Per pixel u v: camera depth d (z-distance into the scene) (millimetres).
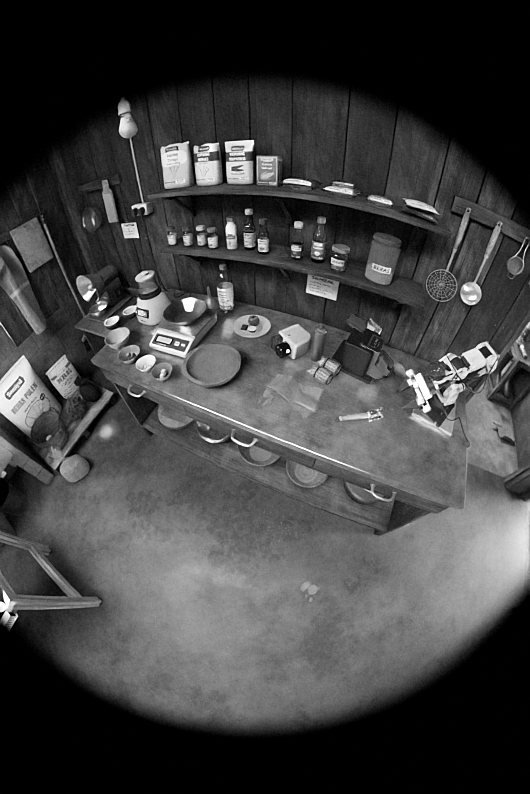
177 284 1522
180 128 727
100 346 1878
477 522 1337
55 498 1542
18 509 1383
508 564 1103
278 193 714
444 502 754
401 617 1069
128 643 1017
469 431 1777
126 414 1979
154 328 1325
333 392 1040
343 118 530
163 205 1097
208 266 1325
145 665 944
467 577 1130
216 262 1284
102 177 1027
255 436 1018
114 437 1855
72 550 1332
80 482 1630
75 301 1795
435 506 822
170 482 1652
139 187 1029
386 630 1036
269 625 1125
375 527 1307
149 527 1470
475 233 616
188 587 1259
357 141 581
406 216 591
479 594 1040
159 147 823
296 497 1446
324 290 1147
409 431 921
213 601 1213
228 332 1273
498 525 1289
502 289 692
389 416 965
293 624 1122
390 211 605
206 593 1241
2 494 1390
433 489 776
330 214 858
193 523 1494
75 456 1606
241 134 699
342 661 958
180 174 837
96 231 1391
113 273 1513
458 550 1251
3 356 1342
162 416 1739
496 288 706
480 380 1033
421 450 870
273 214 958
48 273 1451
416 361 1143
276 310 1375
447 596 1087
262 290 1312
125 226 1279
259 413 992
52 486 1596
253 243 996
